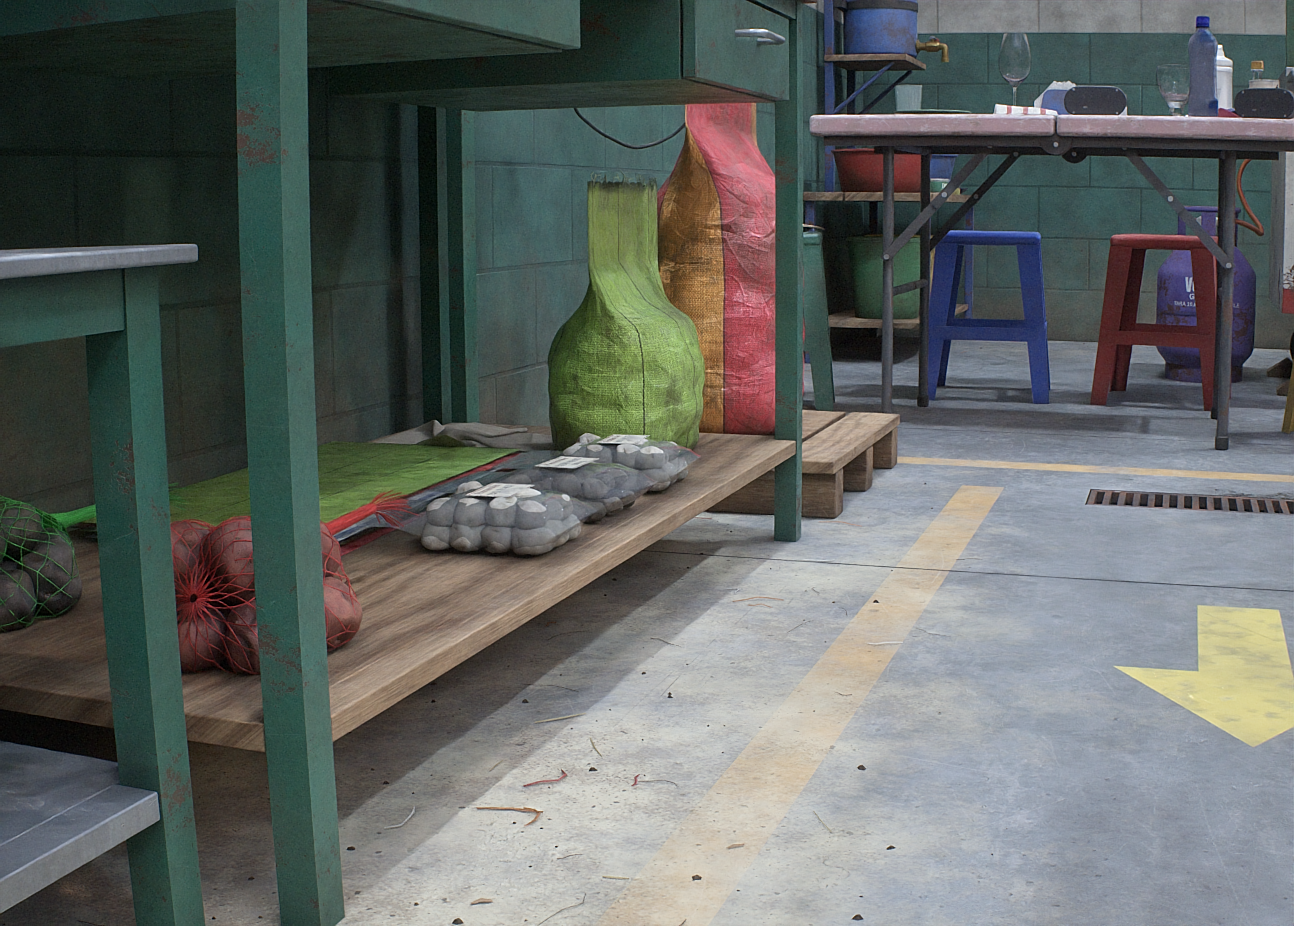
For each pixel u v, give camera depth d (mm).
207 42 1307
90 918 1116
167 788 1018
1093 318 5947
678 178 2739
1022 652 1816
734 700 1657
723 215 2728
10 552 1365
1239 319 4527
